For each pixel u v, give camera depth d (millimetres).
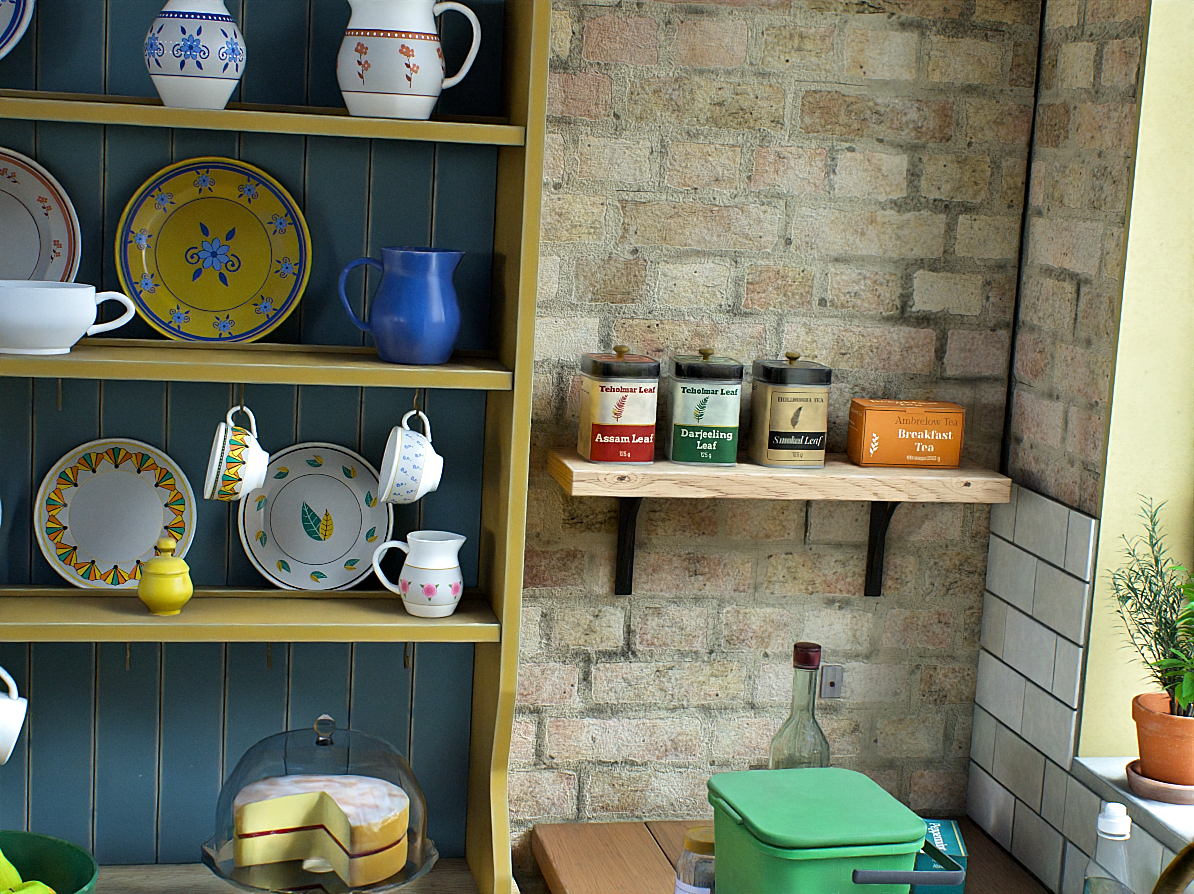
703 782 2705
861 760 2749
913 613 2725
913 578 2718
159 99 2334
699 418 2490
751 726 2704
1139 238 2372
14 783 2498
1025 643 2600
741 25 2546
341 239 2469
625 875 2494
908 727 2753
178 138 2410
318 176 2451
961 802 2787
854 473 2506
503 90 2464
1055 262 2575
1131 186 2365
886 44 2589
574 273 2555
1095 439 2453
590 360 2465
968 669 2755
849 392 2656
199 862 2563
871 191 2615
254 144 2429
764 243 2598
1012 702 2637
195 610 2379
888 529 2700
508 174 2415
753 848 2125
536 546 2606
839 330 2637
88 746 2509
